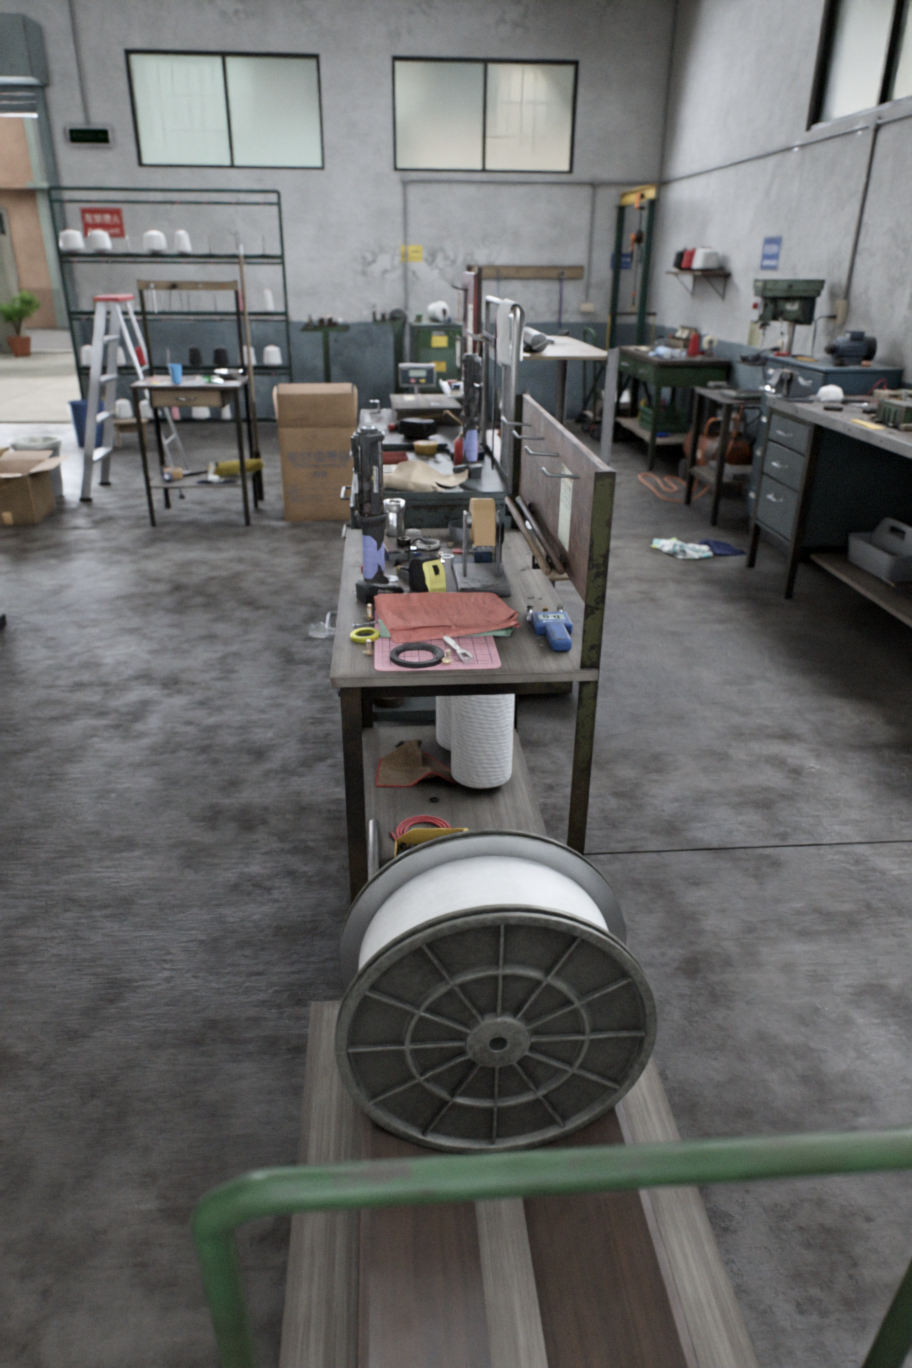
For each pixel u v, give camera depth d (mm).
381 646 1625
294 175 7822
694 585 4408
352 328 8385
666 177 7892
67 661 3517
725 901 2226
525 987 1241
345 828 2499
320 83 7568
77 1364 1283
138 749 2892
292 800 2626
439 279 8265
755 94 6011
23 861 2351
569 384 8754
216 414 8616
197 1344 1308
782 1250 1440
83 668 3459
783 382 4130
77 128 7519
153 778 2731
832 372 4349
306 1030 1843
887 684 3386
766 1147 587
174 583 4373
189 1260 1418
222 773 2761
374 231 8056
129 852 2390
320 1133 1414
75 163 7658
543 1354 1130
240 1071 1748
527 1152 585
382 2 7349
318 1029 1605
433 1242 1220
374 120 7695
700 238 7102
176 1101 1685
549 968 1229
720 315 6727
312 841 2442
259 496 5648
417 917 1260
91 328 8212
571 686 1766
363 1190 562
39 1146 1597
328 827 2503
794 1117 1664
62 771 2764
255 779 2731
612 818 2555
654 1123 1435
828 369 4340
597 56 7624
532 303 8415
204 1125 1639
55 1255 1423
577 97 7739
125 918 2151
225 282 5129
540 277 8308
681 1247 1255
